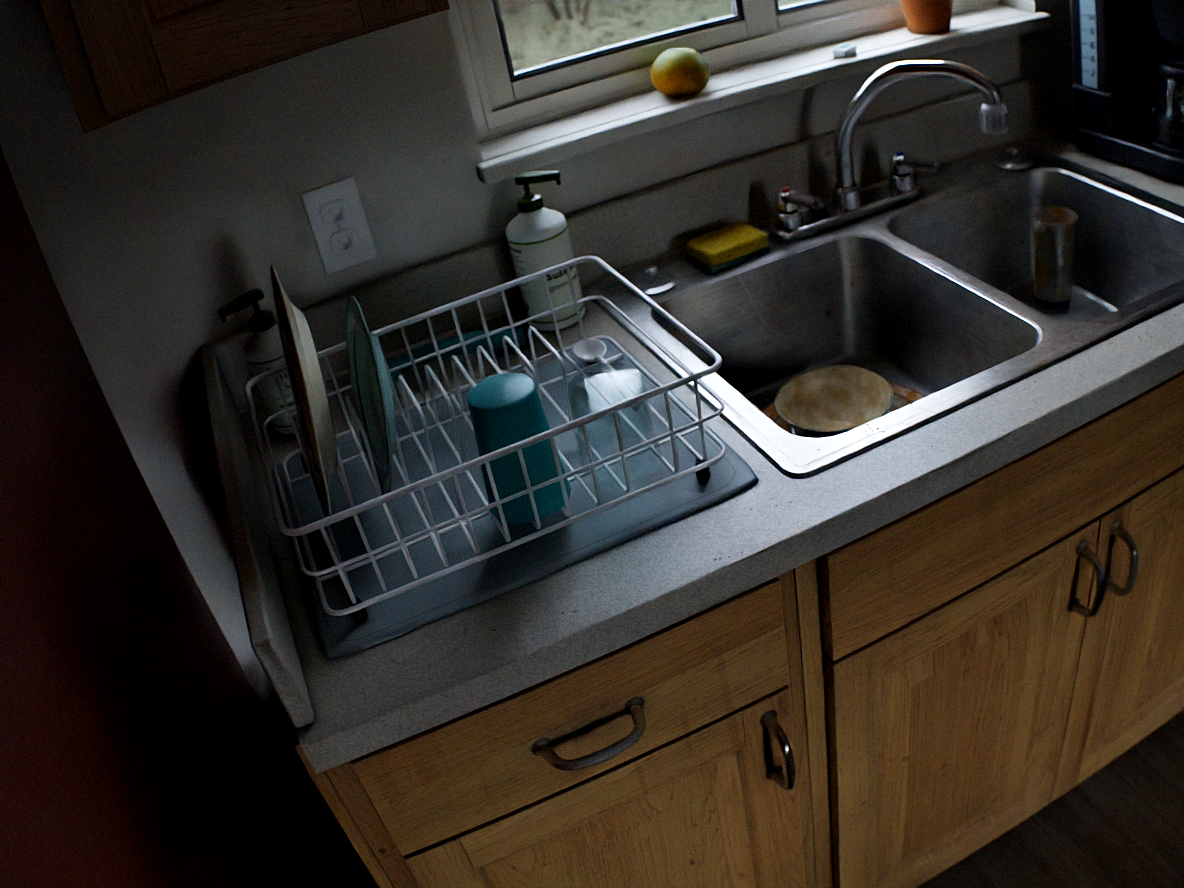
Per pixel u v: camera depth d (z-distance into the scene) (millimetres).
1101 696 1383
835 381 1338
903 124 1506
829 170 1494
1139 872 1425
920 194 1461
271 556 1026
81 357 1188
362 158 1252
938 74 1277
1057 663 1264
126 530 1110
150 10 790
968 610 1119
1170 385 1096
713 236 1408
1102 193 1409
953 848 1396
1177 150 1369
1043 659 1253
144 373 1263
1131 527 1192
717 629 968
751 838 1170
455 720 899
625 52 1413
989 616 1143
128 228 1174
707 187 1431
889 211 1444
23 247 1050
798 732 1129
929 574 1059
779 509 954
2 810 501
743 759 1084
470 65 1333
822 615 1045
